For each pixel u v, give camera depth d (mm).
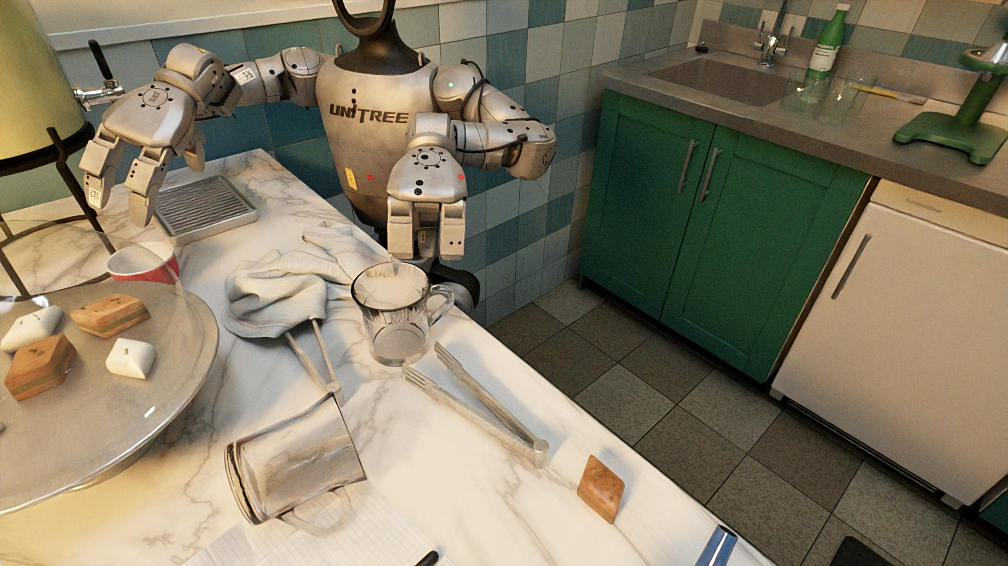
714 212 1524
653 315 1879
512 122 682
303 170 1148
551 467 484
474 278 1091
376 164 857
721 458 1539
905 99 1457
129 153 908
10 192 824
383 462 483
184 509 442
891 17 1496
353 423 517
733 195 1464
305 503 449
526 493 463
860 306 1333
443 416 527
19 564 403
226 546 418
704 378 1791
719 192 1485
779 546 1336
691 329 1771
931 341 1242
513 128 668
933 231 1149
